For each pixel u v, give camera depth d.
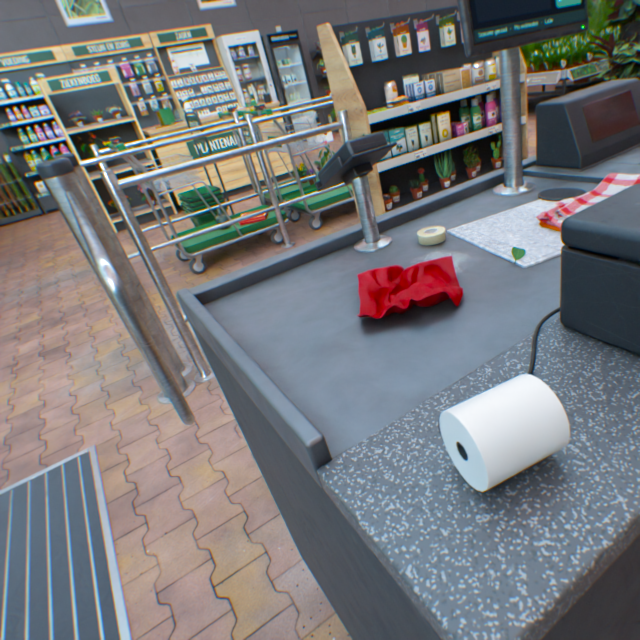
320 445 0.425
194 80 7.792
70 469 1.850
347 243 0.970
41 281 4.125
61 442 2.022
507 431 0.347
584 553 0.320
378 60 2.354
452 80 2.436
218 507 1.556
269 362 0.628
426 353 0.582
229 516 1.516
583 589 0.319
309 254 0.928
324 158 4.601
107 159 2.887
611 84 1.182
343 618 0.976
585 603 0.400
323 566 0.816
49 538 1.562
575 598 0.316
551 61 6.563
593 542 0.326
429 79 2.480
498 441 0.343
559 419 0.360
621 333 0.485
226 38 7.627
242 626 1.202
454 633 0.291
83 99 4.892
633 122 1.183
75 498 1.705
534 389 0.369
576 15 0.942
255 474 1.657
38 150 7.037
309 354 0.628
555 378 0.481
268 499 1.549
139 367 2.474
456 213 1.029
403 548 0.347
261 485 1.607
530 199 1.023
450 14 2.554
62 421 2.160
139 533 1.520
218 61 8.023
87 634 1.252
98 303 3.405
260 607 1.237
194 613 1.255
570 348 0.520
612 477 0.368
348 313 0.711
